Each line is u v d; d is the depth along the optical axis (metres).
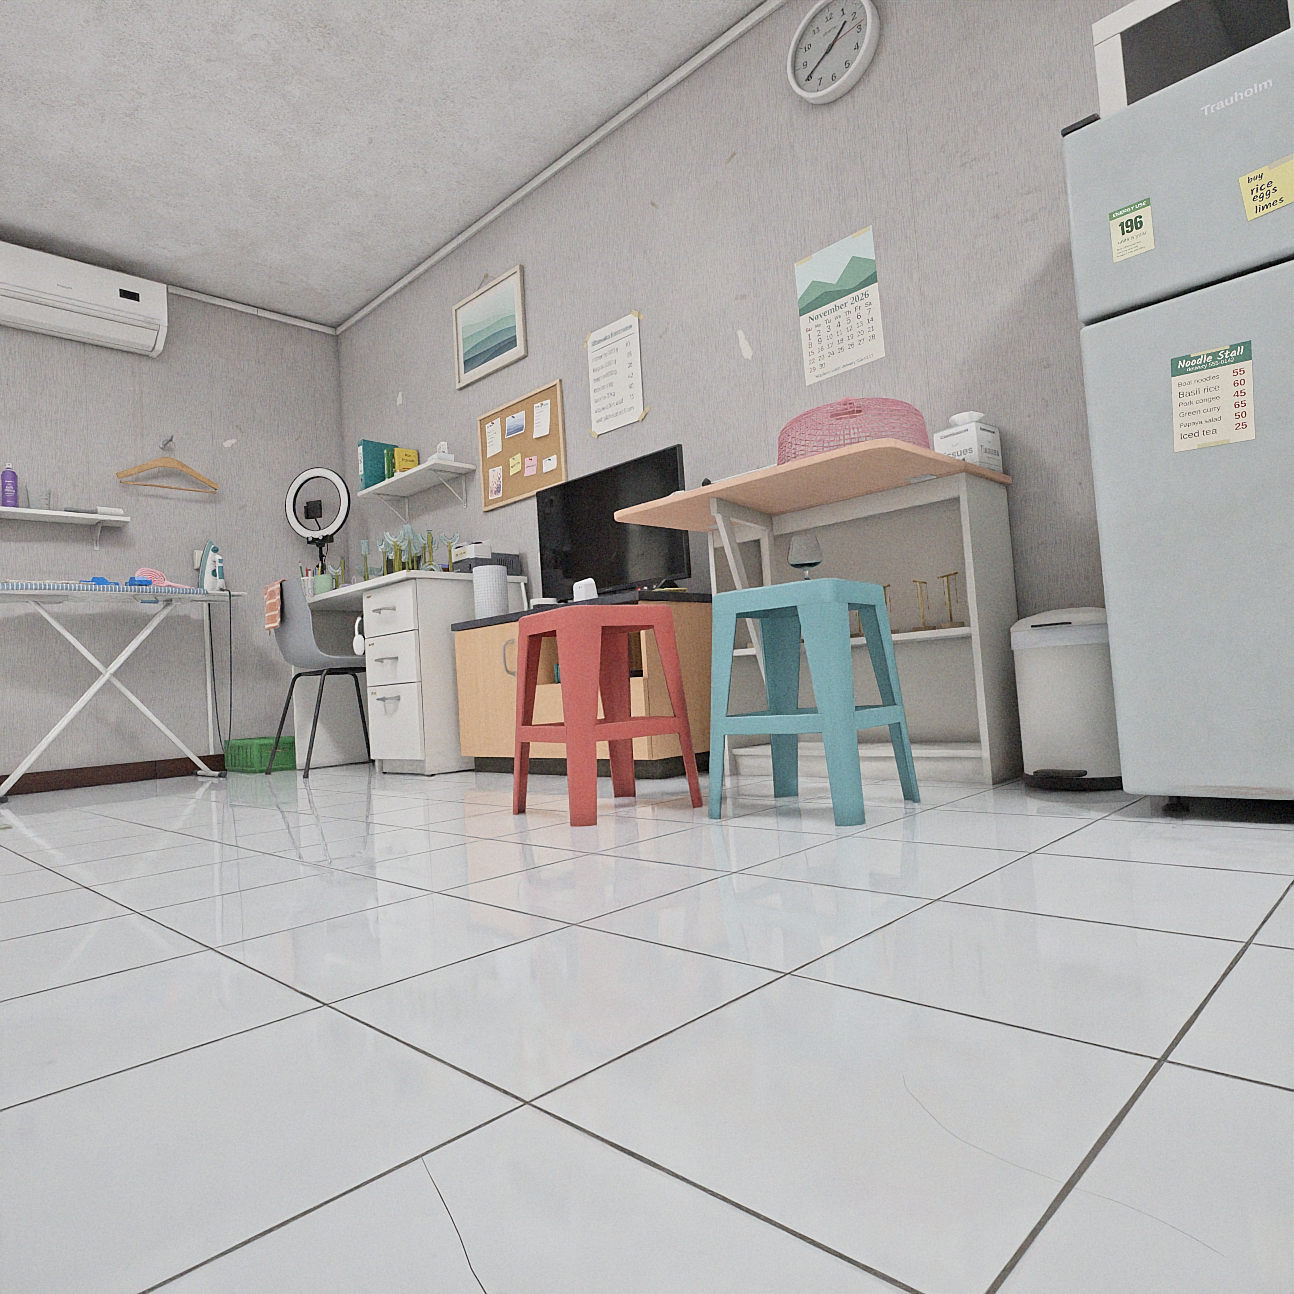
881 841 1.347
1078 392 1.997
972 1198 0.430
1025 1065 0.568
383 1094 0.588
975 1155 0.468
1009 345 2.109
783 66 2.576
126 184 3.297
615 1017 0.698
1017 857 1.174
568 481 3.031
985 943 0.822
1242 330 1.283
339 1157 0.510
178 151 3.125
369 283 4.198
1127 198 1.391
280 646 3.631
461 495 3.831
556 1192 0.459
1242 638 1.287
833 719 1.528
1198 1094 0.516
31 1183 0.504
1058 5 2.020
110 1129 0.564
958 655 2.180
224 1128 0.555
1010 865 1.131
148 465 3.872
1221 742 1.307
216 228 3.636
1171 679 1.354
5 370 3.583
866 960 0.796
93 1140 0.550
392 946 0.945
